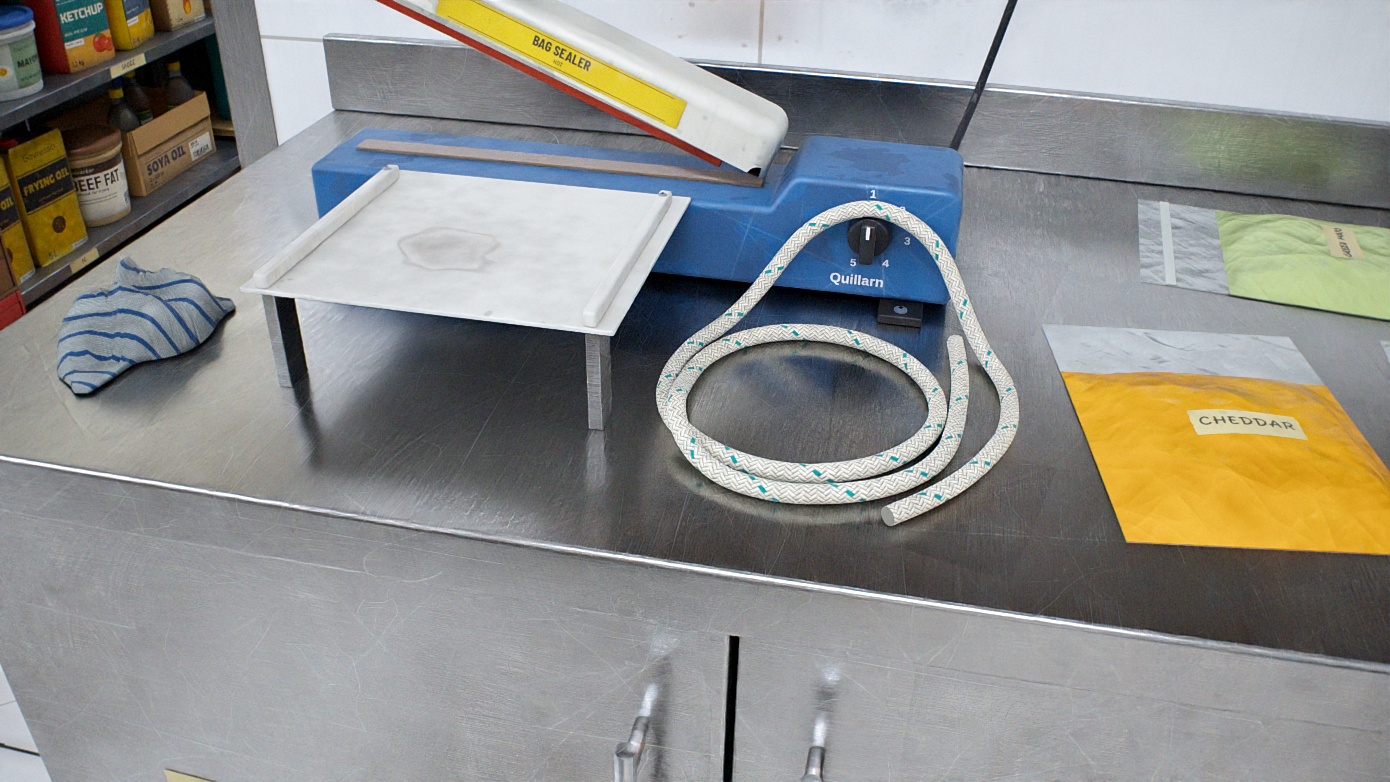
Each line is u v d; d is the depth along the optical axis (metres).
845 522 0.551
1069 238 0.847
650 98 0.718
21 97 2.368
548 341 0.696
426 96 1.040
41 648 0.692
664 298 0.748
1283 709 0.494
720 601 0.527
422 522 0.544
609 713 0.612
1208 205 0.912
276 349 0.632
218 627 0.644
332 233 0.669
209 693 0.678
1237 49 0.896
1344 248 0.797
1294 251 0.793
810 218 0.720
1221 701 0.498
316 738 0.679
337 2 1.031
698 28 0.978
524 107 1.027
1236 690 0.493
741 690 0.583
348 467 0.580
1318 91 0.899
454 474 0.577
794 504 0.562
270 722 0.680
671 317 0.726
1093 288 0.776
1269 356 0.701
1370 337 0.725
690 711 0.599
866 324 0.724
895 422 0.627
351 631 0.621
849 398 0.648
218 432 0.604
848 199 0.708
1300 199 0.927
